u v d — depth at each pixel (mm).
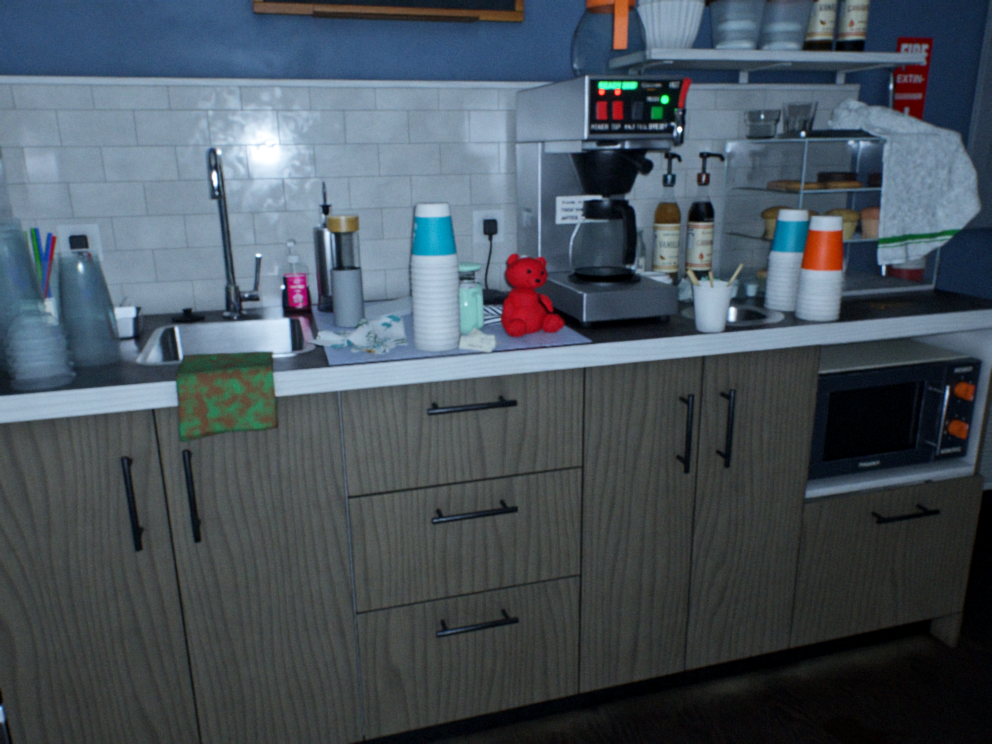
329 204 1736
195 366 1326
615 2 1463
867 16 1954
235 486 1362
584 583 1628
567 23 1899
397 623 1527
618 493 1592
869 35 2138
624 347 1480
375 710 1565
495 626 1542
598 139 1496
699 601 1729
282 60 1744
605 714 1784
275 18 1718
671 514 1644
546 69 1914
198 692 1446
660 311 1620
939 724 1742
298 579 1443
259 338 1716
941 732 1719
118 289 1760
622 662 1713
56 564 1311
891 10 2137
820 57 1855
